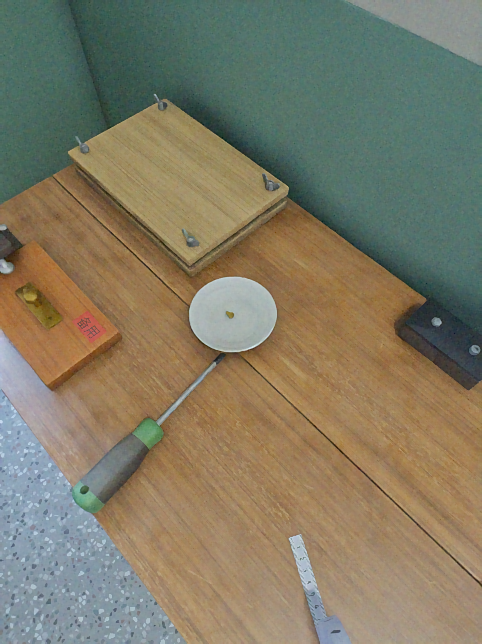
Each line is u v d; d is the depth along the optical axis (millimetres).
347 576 416
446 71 390
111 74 853
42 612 1109
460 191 453
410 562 422
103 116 1003
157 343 534
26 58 815
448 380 512
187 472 462
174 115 684
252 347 507
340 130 520
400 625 397
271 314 534
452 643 391
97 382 510
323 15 444
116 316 553
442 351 496
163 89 749
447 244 507
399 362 523
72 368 504
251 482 457
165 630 1092
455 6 355
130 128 669
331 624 349
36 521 1211
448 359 497
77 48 867
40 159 962
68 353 508
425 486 455
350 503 447
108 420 488
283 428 484
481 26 351
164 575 416
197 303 541
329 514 442
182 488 454
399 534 433
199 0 558
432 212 495
